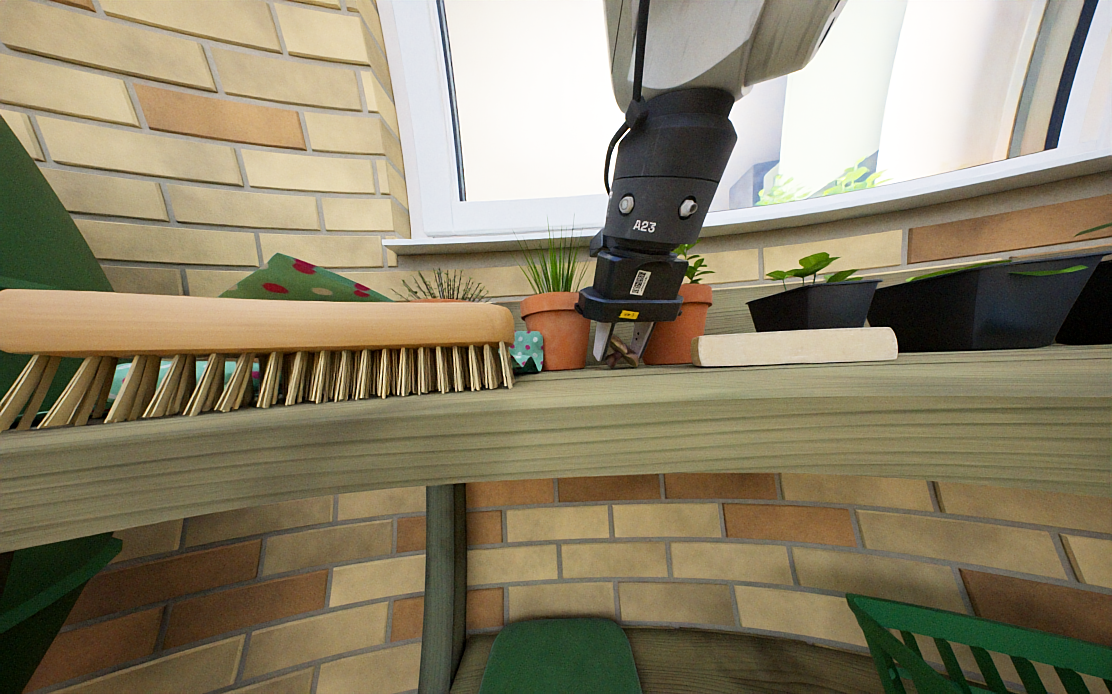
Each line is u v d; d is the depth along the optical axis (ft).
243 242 1.647
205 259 1.648
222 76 1.654
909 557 1.580
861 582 1.574
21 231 1.058
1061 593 1.563
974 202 1.593
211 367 0.365
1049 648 1.311
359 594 1.613
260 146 1.658
